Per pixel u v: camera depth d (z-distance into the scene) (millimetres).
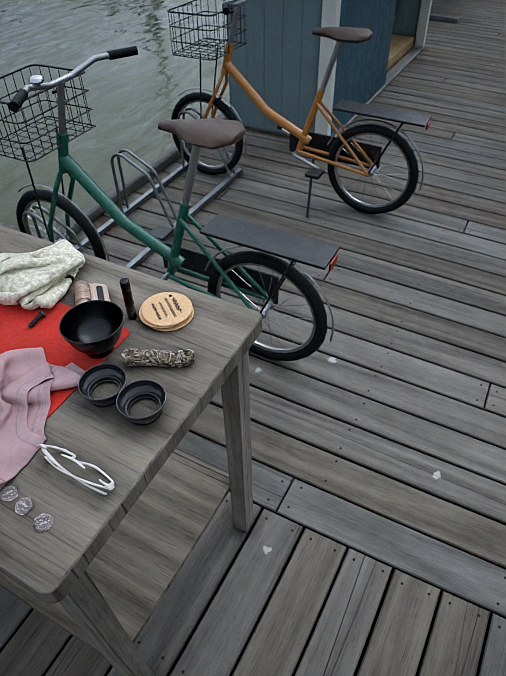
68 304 1074
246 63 3426
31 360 950
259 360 2135
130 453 818
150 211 2969
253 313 1047
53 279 1075
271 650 1377
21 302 1041
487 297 2398
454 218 2880
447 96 4212
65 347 982
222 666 1350
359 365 2118
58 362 955
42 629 1415
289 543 1591
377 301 2386
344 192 2903
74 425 857
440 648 1370
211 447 1841
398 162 3362
